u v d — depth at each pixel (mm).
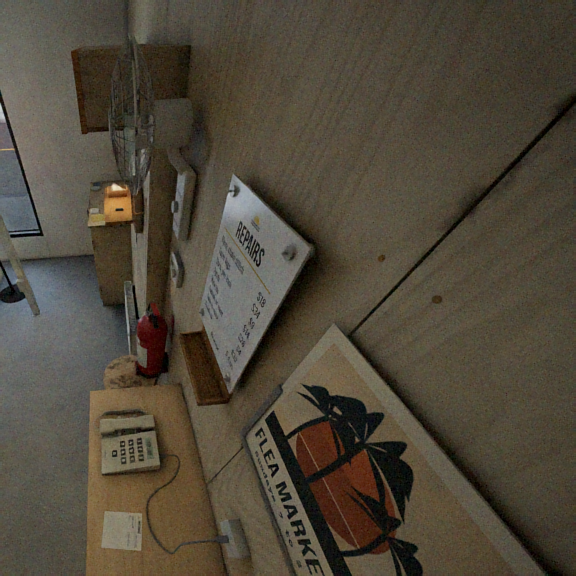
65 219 3062
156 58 682
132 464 859
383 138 224
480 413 176
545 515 152
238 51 445
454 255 183
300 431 349
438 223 191
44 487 1653
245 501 561
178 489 847
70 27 1968
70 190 2828
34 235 3209
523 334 155
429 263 198
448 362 191
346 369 267
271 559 470
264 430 443
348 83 251
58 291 2955
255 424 473
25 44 2013
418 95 196
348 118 254
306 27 296
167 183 920
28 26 1947
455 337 186
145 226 1117
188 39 685
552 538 150
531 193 147
